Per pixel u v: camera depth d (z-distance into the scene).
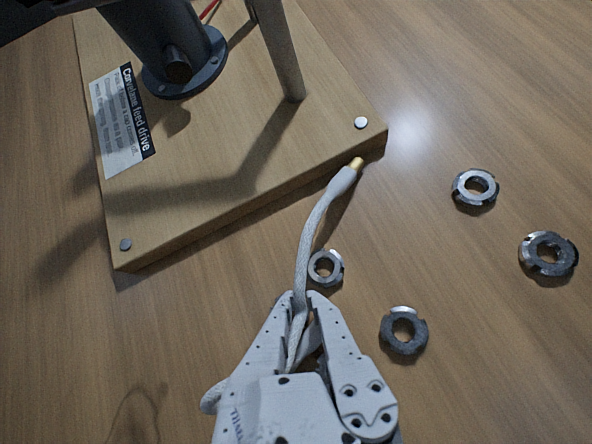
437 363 0.174
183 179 0.241
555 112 0.209
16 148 0.333
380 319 0.188
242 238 0.231
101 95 0.302
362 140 0.216
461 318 0.179
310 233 0.175
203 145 0.249
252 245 0.227
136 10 0.214
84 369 0.223
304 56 0.258
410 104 0.238
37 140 0.330
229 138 0.245
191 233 0.226
